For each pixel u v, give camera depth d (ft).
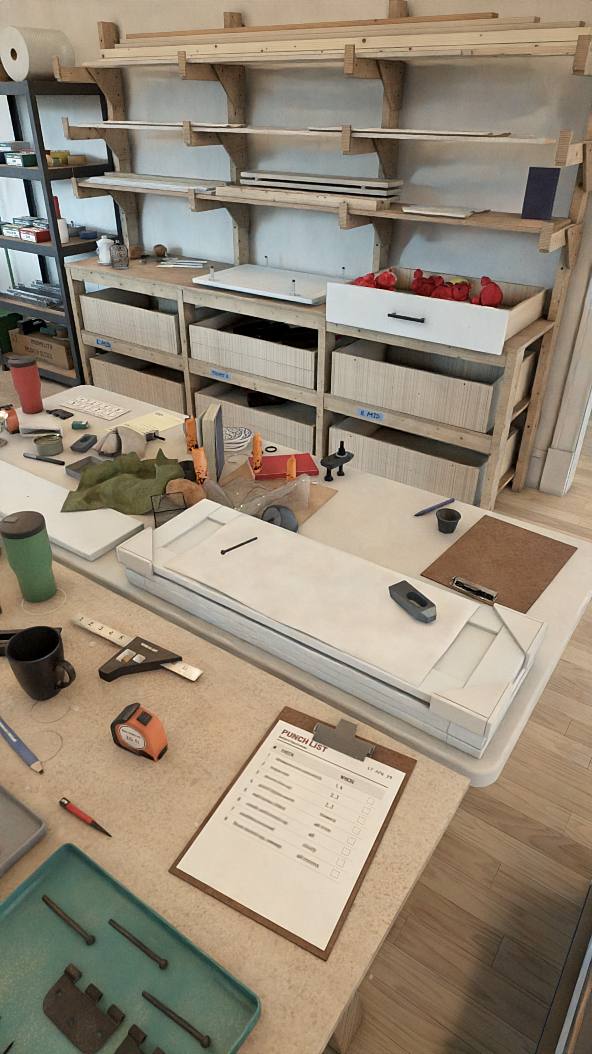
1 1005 2.426
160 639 4.085
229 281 10.629
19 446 6.463
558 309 9.179
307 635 3.800
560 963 4.900
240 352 10.848
